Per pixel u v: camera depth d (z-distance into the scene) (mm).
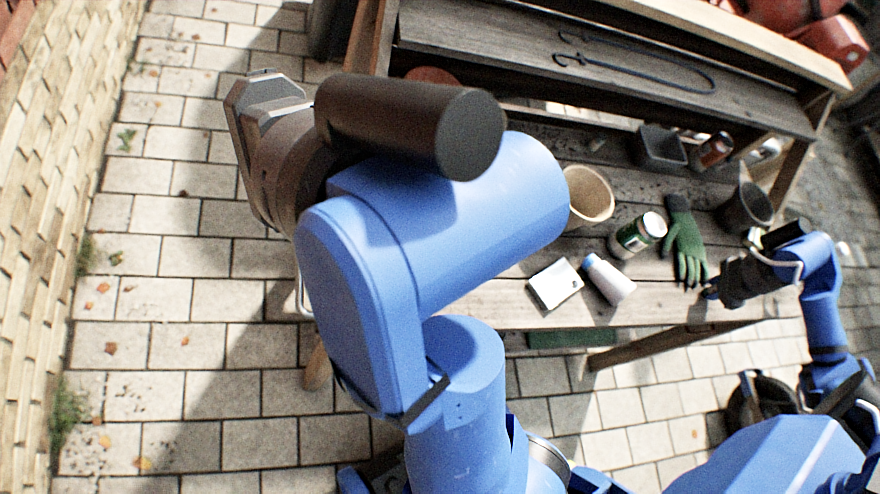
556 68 804
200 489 1307
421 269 173
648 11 798
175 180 1674
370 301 163
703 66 1008
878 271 3187
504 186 199
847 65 1863
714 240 1149
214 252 1615
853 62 1852
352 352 194
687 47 960
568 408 1825
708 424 2026
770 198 1238
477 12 797
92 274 1448
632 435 1869
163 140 1719
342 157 224
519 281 895
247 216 1711
